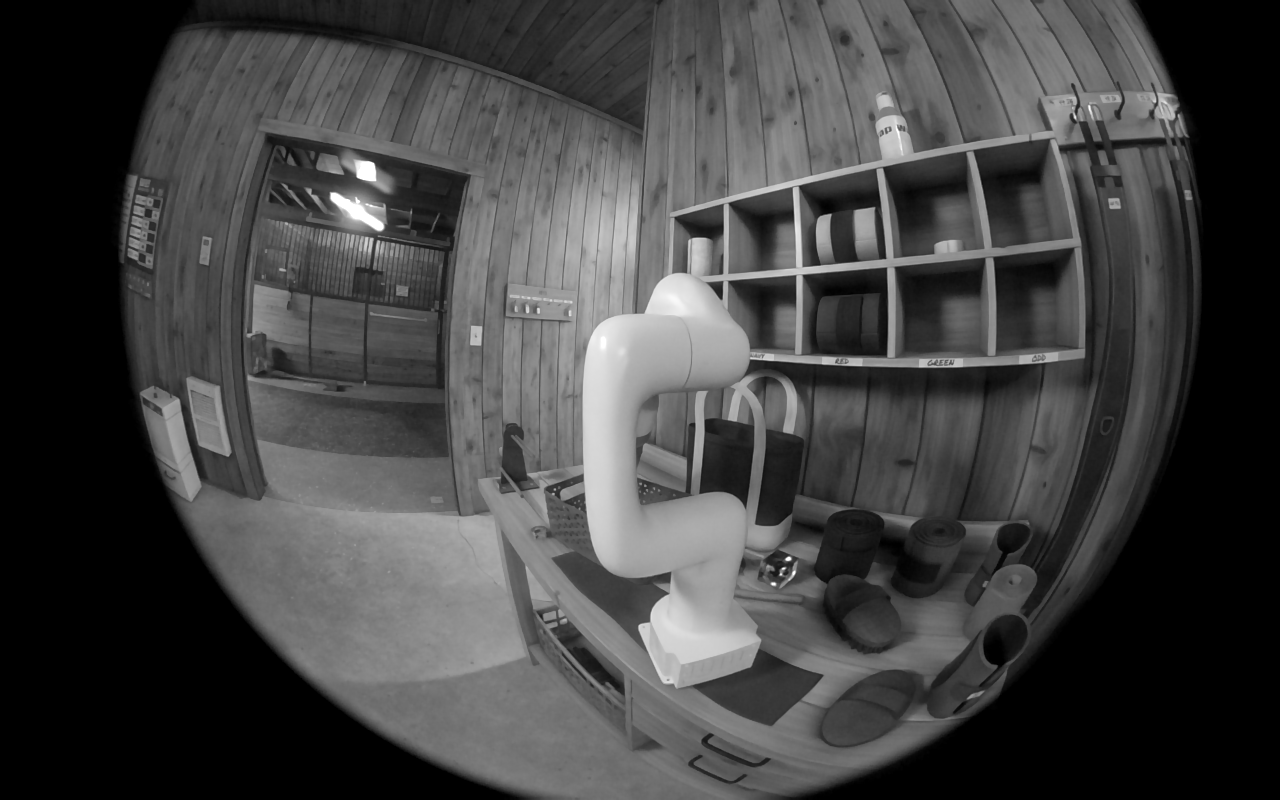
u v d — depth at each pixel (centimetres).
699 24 113.8
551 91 221.8
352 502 113.2
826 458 61.8
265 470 79.3
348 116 125.8
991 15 35.8
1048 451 24.9
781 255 78.2
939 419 45.8
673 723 16.8
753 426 70.1
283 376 238.0
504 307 193.8
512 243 200.4
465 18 140.1
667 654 21.2
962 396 43.3
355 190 364.8
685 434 93.6
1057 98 26.4
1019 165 34.9
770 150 84.9
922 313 52.0
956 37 45.0
